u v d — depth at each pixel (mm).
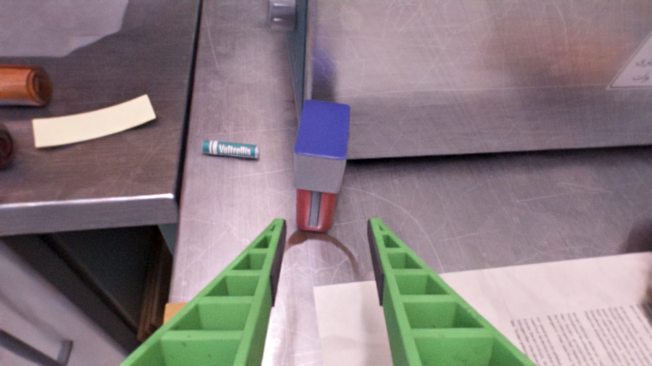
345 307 231
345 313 228
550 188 309
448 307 107
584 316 241
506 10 211
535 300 245
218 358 95
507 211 290
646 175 329
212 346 93
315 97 239
